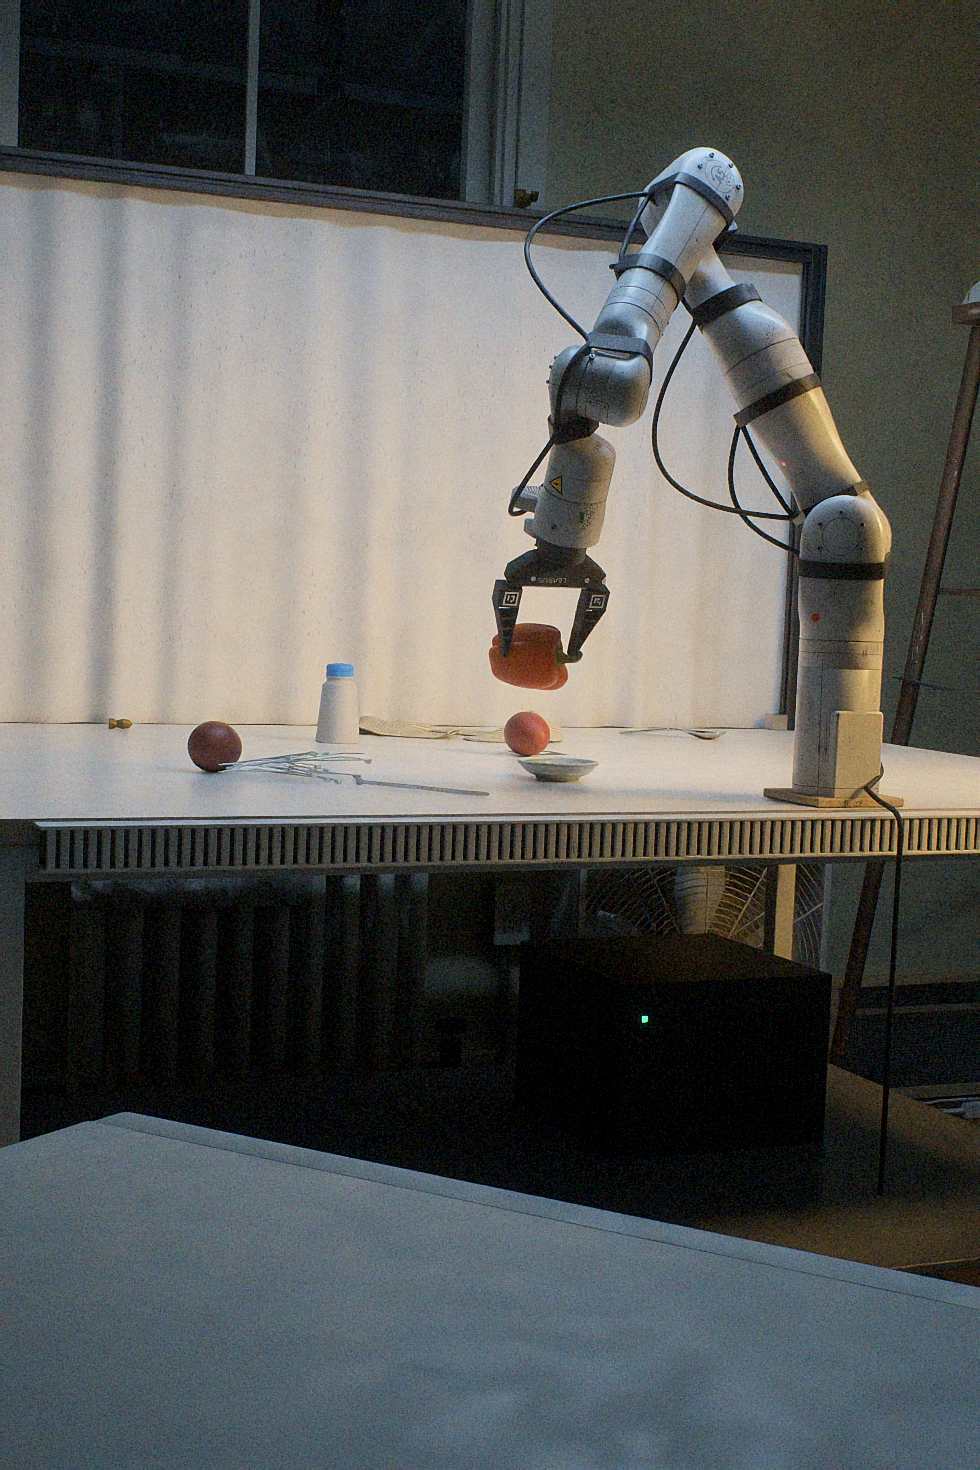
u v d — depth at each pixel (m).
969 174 3.946
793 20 3.765
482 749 2.772
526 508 2.204
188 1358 0.598
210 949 3.302
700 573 3.350
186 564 2.998
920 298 3.928
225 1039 3.399
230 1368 0.592
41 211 2.877
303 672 3.090
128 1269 0.673
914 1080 4.032
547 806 2.092
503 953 3.678
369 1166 0.803
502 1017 3.687
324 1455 0.535
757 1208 2.517
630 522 3.301
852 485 2.252
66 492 2.921
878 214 3.874
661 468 2.240
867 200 3.862
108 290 2.928
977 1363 0.617
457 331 3.153
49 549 2.916
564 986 2.848
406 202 3.051
